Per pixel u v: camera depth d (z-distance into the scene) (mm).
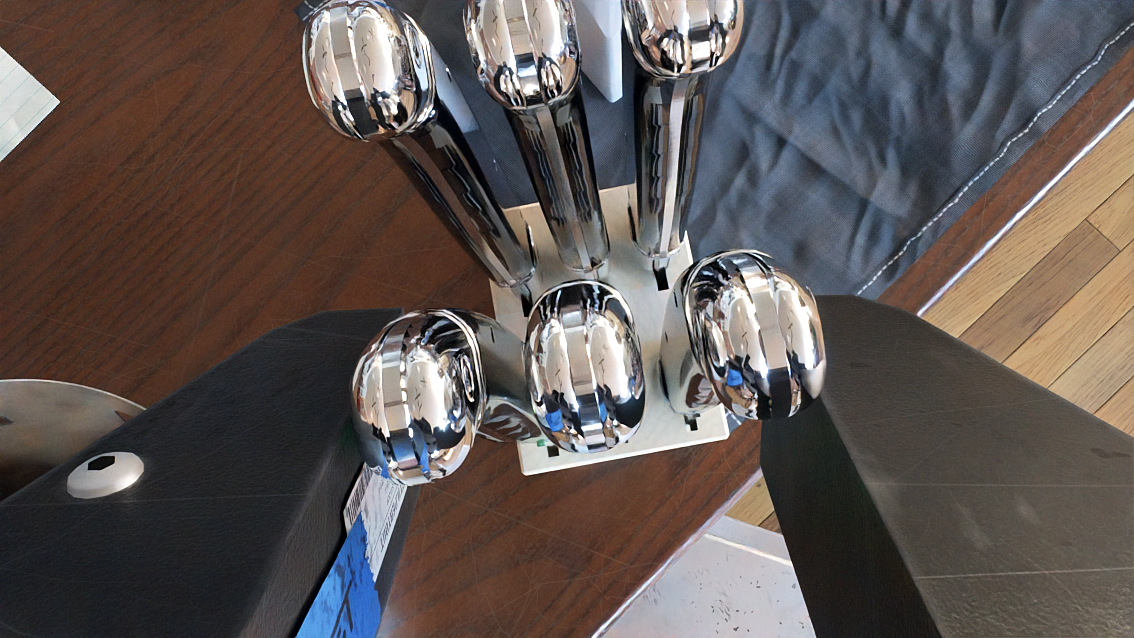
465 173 122
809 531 88
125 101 367
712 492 323
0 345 351
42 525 69
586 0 291
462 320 92
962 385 83
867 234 336
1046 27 346
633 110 116
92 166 363
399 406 75
